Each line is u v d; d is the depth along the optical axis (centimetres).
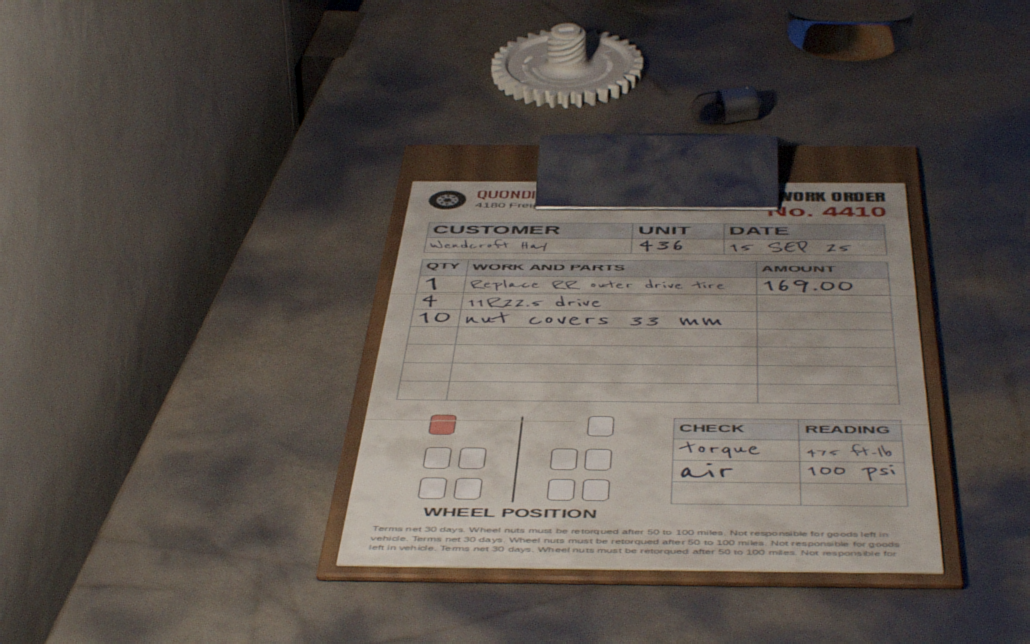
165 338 116.3
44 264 100.7
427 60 135.5
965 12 137.9
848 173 124.0
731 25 137.6
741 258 118.0
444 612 99.1
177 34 115.2
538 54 134.7
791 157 125.4
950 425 107.8
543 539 101.8
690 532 101.8
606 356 111.9
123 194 109.4
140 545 103.1
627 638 97.5
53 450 103.0
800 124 128.7
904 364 110.7
